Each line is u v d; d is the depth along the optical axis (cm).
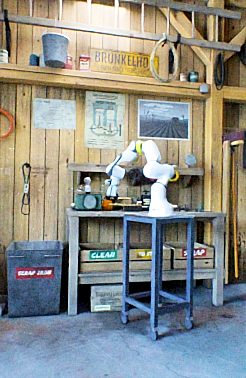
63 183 327.1
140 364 188.8
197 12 342.6
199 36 348.1
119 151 340.1
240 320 259.3
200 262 292.1
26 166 318.7
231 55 357.0
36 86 321.6
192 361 193.3
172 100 353.7
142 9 327.8
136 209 281.3
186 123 356.9
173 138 353.5
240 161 371.9
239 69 372.0
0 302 286.0
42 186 322.6
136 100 344.5
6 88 315.3
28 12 320.0
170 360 194.0
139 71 344.7
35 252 258.1
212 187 348.6
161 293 265.7
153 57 322.8
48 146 324.0
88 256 269.3
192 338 224.7
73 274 264.2
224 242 297.0
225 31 368.1
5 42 315.2
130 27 343.4
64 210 327.3
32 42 321.1
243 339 224.6
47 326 240.8
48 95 324.2
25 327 238.3
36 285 259.2
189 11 341.1
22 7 318.8
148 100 347.2
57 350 204.0
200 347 211.5
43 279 260.2
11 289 255.0
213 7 349.4
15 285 255.6
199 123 360.6
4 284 314.4
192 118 359.4
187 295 241.4
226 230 295.1
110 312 271.9
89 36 333.5
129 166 319.3
